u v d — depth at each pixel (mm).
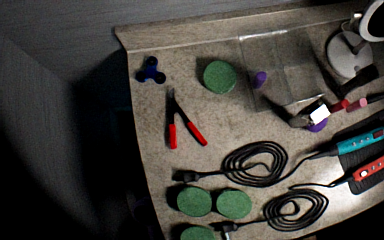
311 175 500
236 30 636
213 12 581
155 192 426
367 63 660
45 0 387
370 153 535
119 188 871
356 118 589
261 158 513
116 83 843
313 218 431
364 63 657
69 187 485
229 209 415
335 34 714
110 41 578
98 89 869
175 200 425
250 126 551
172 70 594
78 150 663
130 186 990
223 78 580
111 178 839
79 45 557
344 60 654
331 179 497
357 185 487
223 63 599
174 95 560
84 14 461
